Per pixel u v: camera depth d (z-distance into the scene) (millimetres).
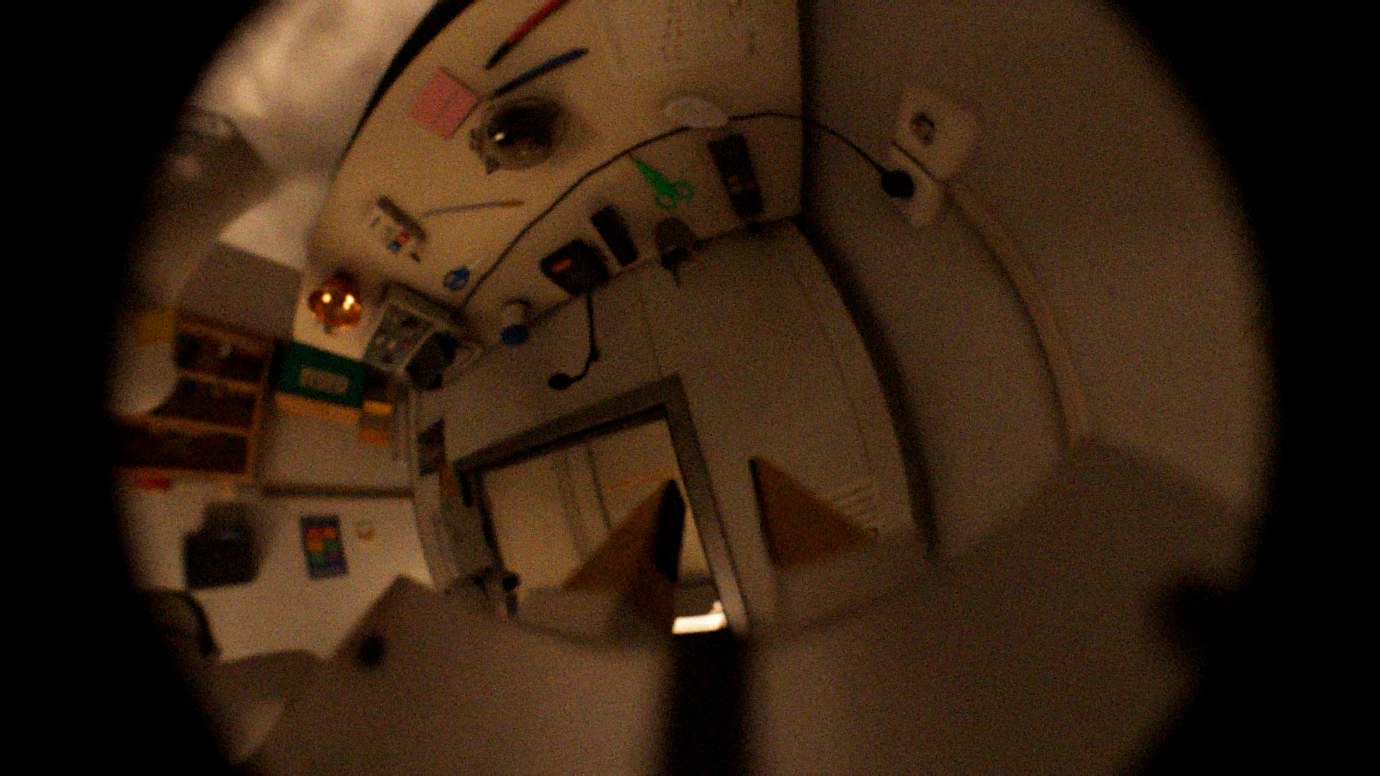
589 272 527
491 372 683
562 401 597
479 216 303
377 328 311
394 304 300
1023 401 158
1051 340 96
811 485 454
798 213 525
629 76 173
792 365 498
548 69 125
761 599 431
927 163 141
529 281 518
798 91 214
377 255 218
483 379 689
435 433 732
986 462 241
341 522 680
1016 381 166
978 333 219
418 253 284
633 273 614
